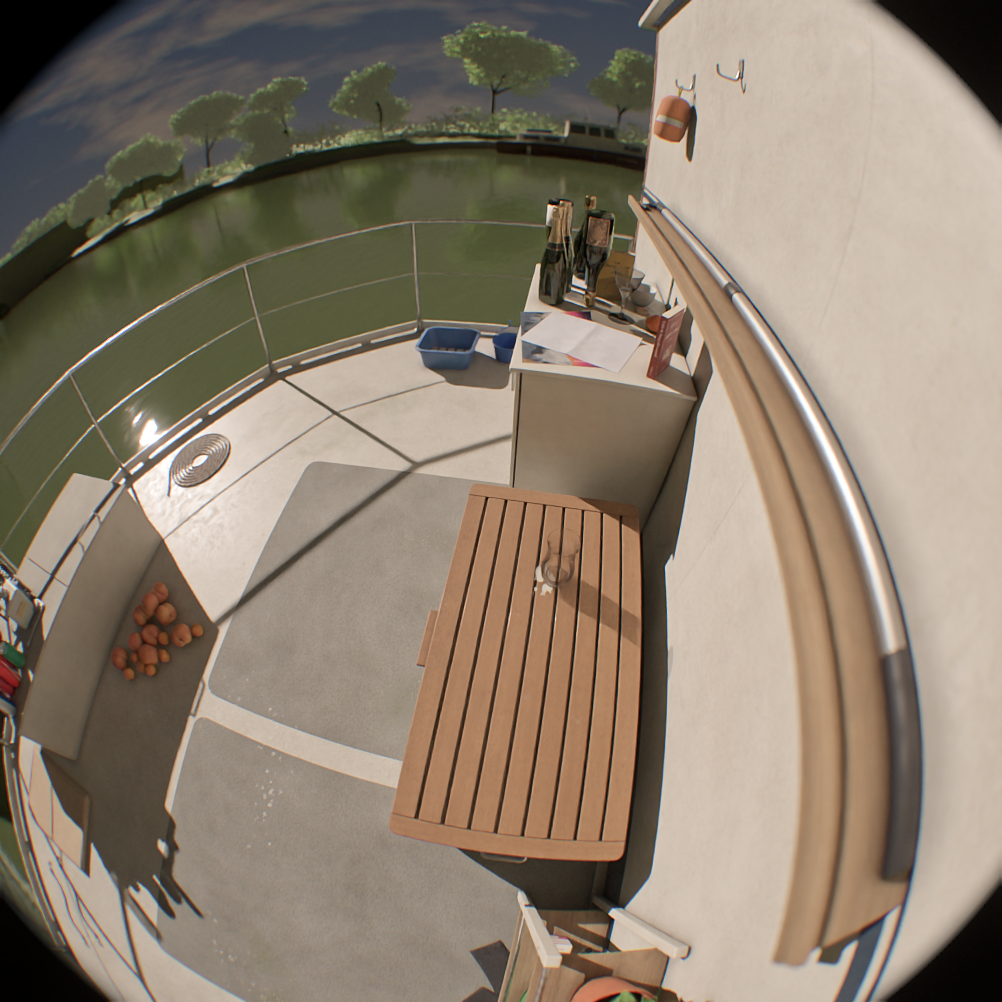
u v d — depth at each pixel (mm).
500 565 1058
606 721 815
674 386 1012
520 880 866
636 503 1336
